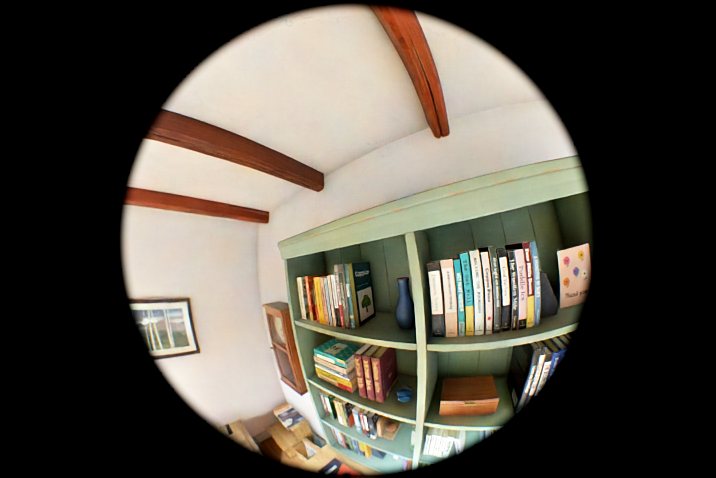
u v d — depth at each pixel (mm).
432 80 244
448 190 264
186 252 796
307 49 198
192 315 725
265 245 1249
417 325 294
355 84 330
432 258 493
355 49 216
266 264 1216
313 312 555
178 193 565
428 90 278
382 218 348
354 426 406
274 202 1044
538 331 150
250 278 1254
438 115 362
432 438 220
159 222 611
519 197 190
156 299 501
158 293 533
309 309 558
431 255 496
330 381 476
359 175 709
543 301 182
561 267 174
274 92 302
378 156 656
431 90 276
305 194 943
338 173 791
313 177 738
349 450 370
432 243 497
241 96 272
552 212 253
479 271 267
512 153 336
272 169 551
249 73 213
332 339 631
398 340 326
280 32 133
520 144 311
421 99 349
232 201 876
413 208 307
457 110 406
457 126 451
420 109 427
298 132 492
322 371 500
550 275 249
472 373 344
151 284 498
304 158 655
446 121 387
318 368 518
